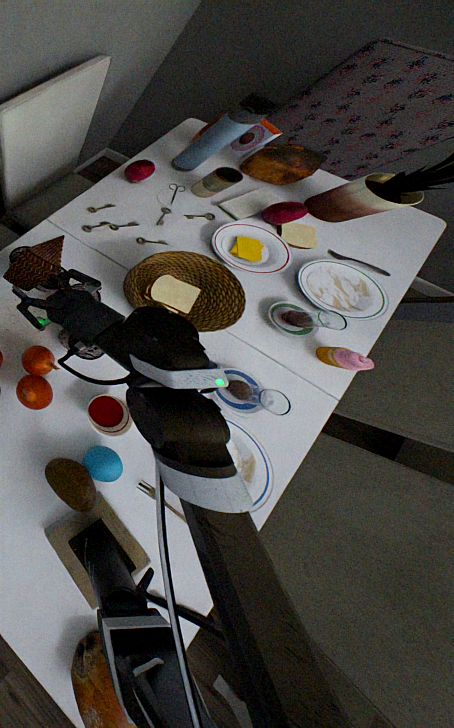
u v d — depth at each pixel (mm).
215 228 655
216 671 796
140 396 208
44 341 539
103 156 1750
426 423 514
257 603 137
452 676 326
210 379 183
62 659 355
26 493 432
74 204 692
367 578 417
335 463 551
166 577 175
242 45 914
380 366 642
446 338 610
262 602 137
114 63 855
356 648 379
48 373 475
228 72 997
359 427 1067
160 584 385
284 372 509
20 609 375
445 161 484
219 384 181
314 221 662
